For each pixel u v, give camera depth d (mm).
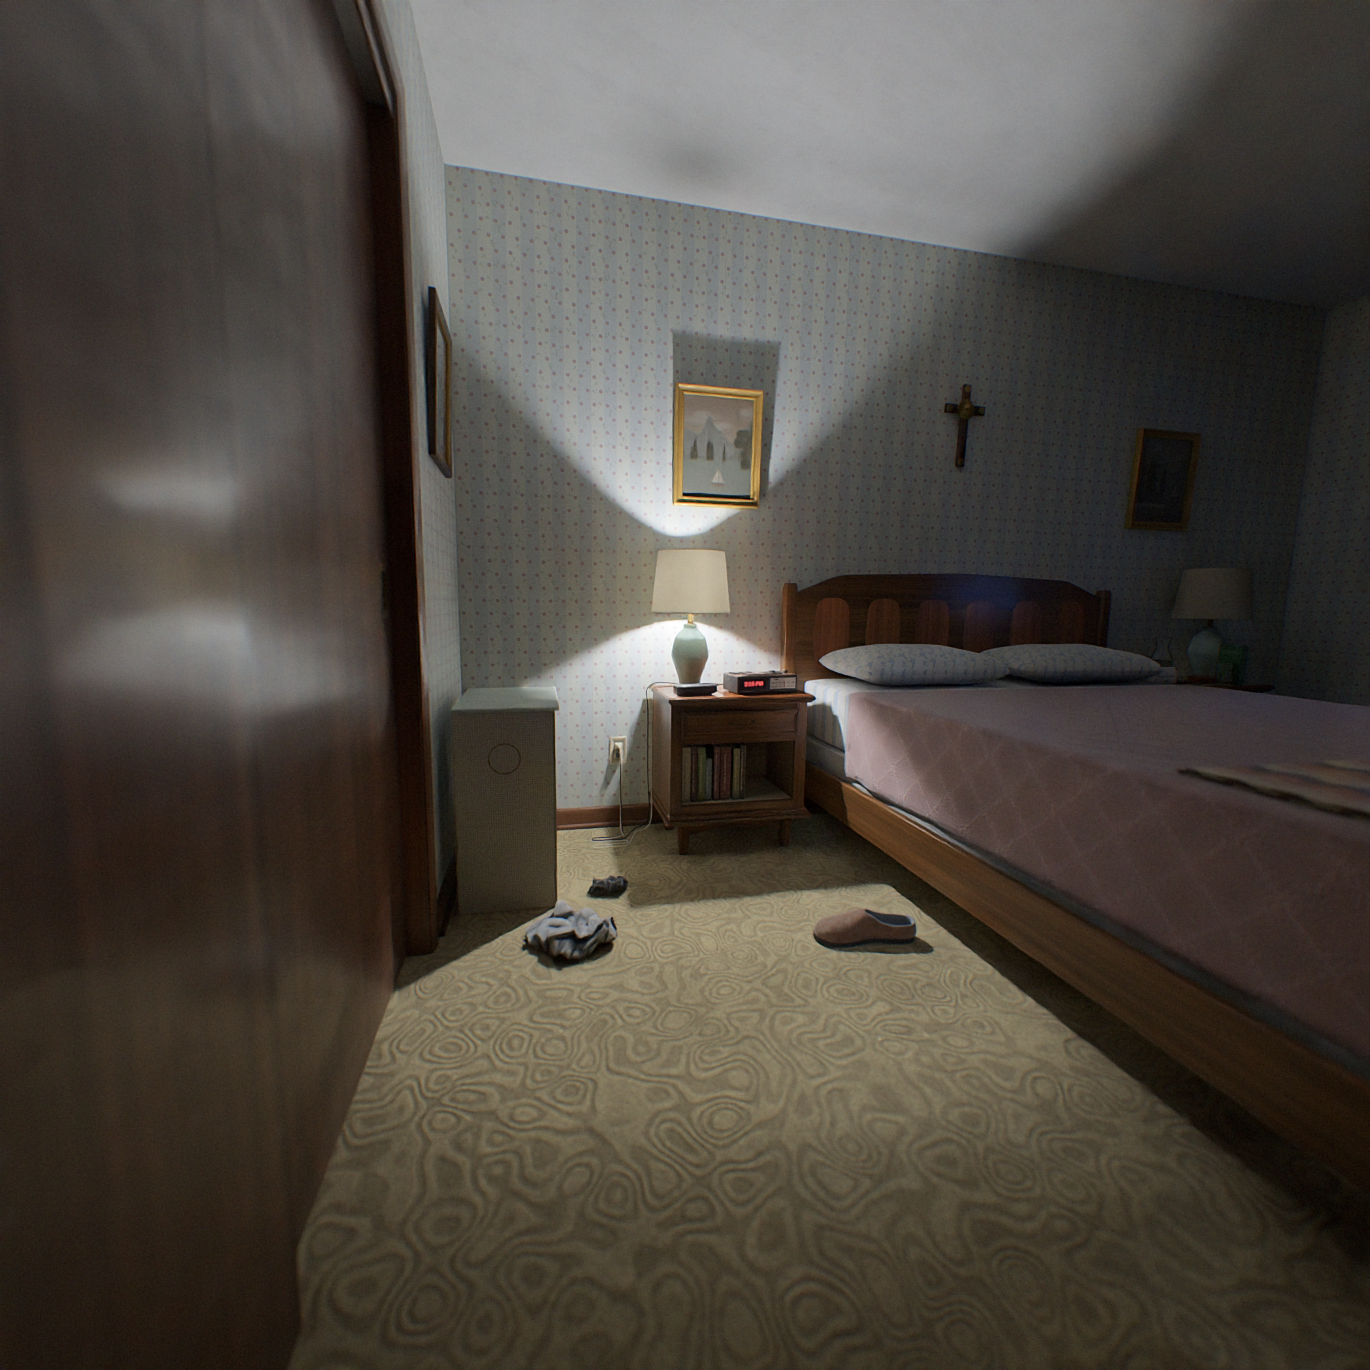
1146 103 1881
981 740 1548
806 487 2632
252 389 784
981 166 2158
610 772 2597
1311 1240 924
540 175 2233
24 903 375
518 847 1864
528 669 2467
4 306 368
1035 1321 814
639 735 2605
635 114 1950
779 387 2551
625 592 2515
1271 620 3313
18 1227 367
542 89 1860
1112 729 1574
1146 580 3094
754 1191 989
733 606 2626
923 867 1737
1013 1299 839
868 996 1490
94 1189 429
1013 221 2461
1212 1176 1026
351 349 1219
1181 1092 1205
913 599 2746
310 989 946
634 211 2340
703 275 2426
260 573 798
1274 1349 786
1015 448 2833
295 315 932
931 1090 1202
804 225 2490
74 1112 412
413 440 1490
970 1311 824
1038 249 2650
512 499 2372
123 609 470
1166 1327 809
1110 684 2583
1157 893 1113
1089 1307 831
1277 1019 940
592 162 2164
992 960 1650
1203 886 1036
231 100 742
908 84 1825
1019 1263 886
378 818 1363
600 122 1984
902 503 2741
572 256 2311
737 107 1917
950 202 2351
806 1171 1026
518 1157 1044
